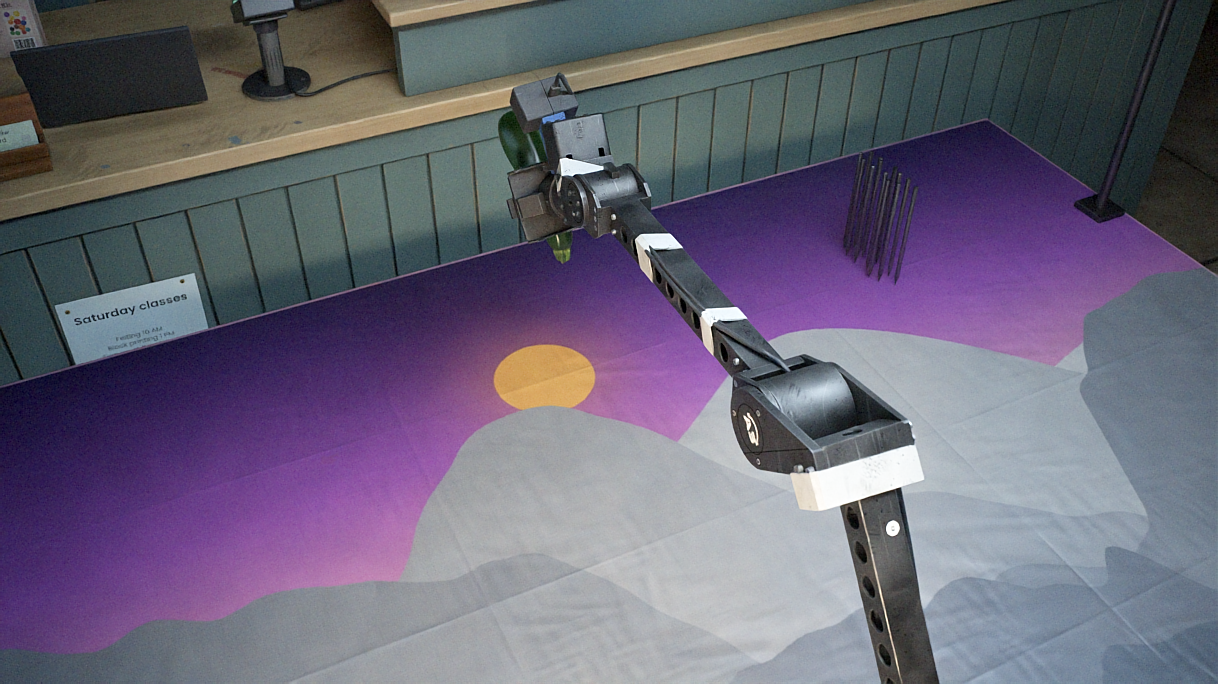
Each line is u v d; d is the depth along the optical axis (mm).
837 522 1330
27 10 1837
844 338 1592
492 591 1248
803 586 1257
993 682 1162
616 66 1865
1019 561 1286
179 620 1212
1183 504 1354
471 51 1773
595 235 1158
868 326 1614
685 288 994
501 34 1778
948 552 1295
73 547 1287
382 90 1788
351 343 1574
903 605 805
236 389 1499
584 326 1608
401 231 1909
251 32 1953
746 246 1764
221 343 1572
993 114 2408
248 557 1280
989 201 1872
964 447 1427
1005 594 1249
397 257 1938
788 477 1385
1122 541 1309
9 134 1577
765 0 1968
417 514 1334
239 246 1786
